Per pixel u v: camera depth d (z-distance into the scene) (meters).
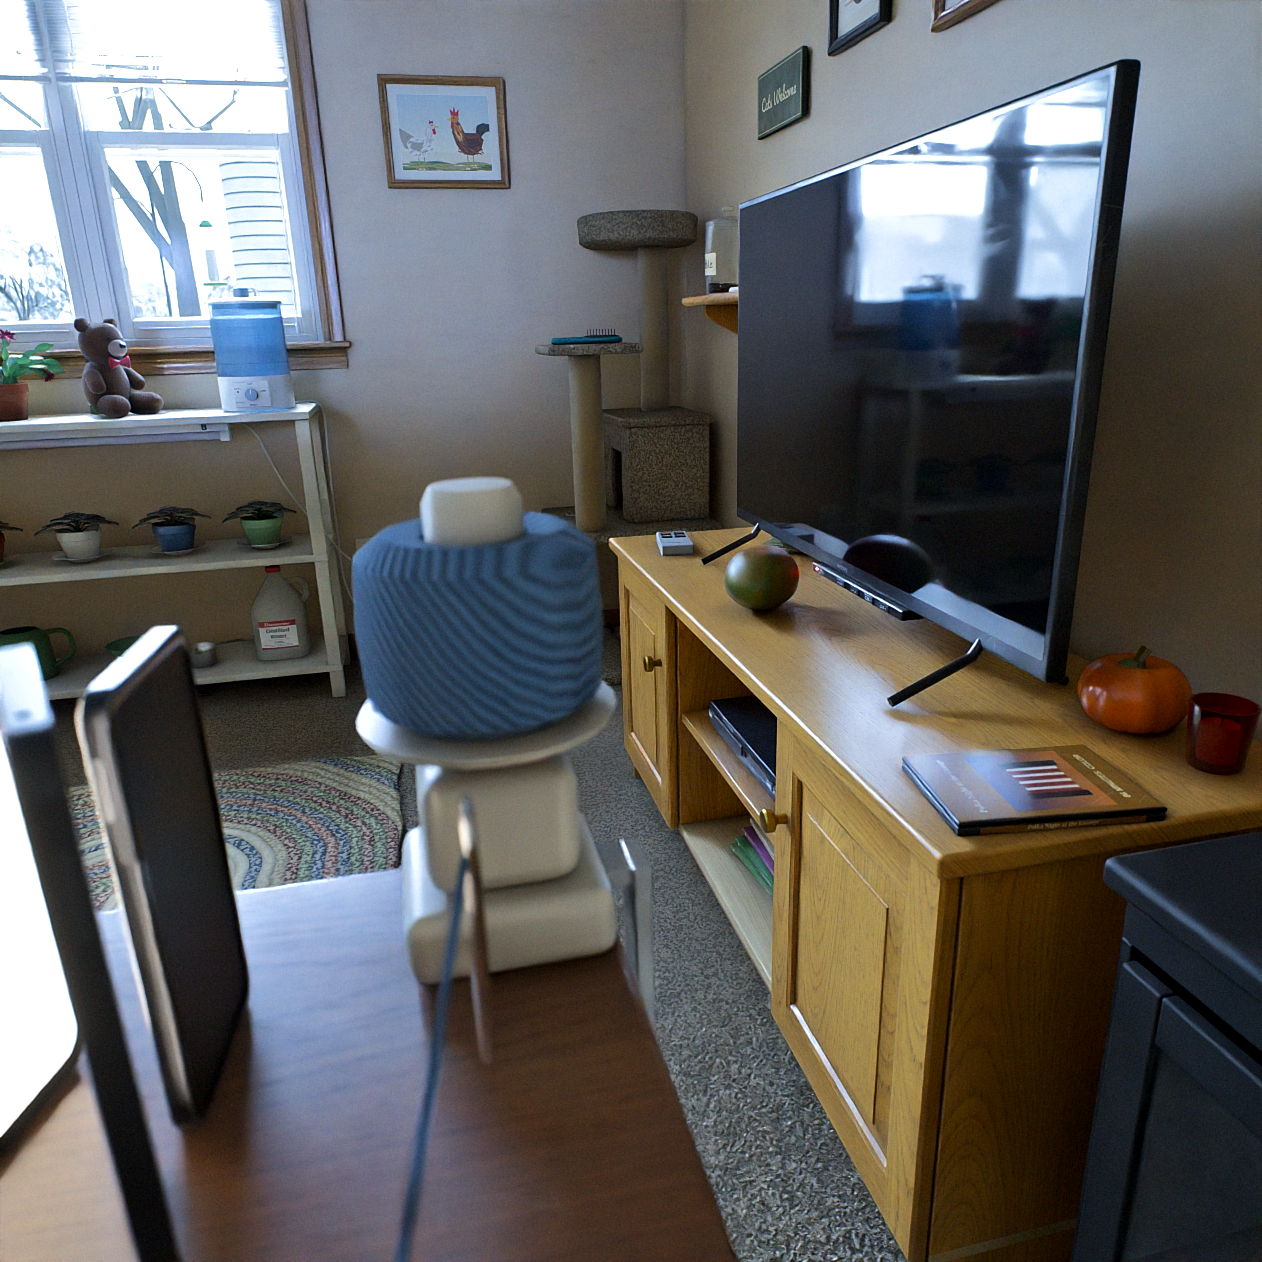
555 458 2.989
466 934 0.351
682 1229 0.259
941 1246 0.953
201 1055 0.301
